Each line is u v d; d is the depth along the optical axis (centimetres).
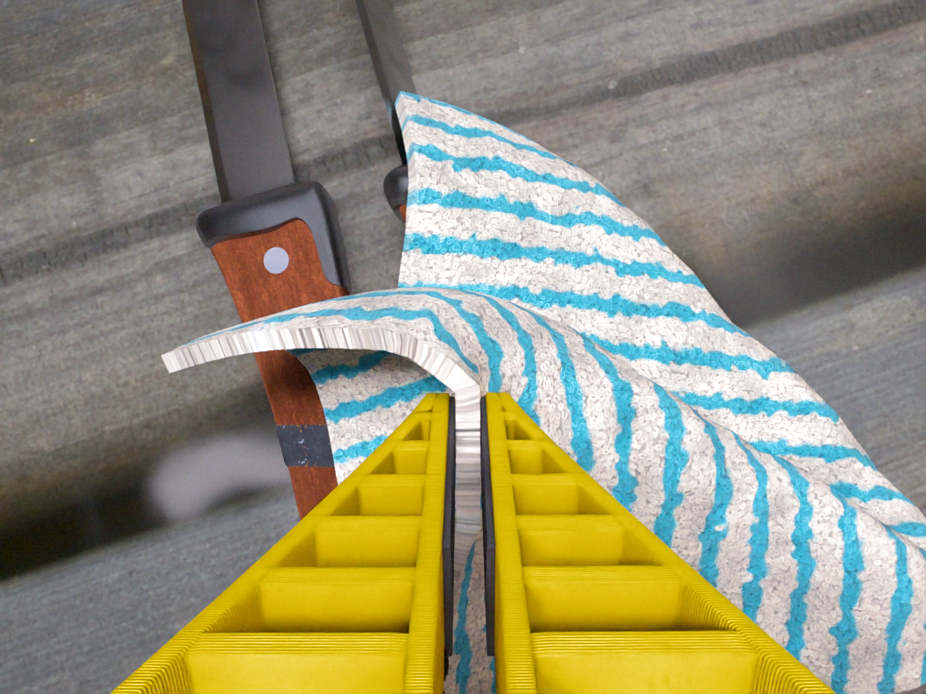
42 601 21.1
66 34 23.4
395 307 13.8
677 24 23.1
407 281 18.5
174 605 21.0
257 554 21.2
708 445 16.4
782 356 21.6
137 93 23.1
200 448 21.6
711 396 19.8
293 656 7.4
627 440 15.8
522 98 22.8
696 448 16.2
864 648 18.0
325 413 19.5
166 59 23.2
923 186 22.3
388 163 22.6
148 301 22.2
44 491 21.5
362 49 23.1
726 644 7.4
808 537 17.1
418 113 19.4
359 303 14.5
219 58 22.2
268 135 21.8
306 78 23.0
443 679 9.2
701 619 8.1
